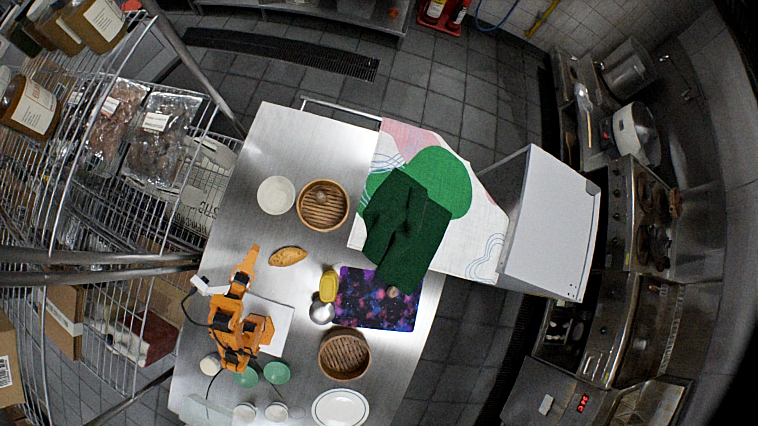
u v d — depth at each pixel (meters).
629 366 0.519
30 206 0.582
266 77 1.821
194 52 1.905
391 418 0.622
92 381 1.220
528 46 1.878
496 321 1.397
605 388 0.514
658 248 0.599
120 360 1.305
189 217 1.164
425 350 1.372
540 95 1.820
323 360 0.669
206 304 0.718
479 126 1.725
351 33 1.921
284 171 0.819
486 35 1.953
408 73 1.826
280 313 0.705
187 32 1.973
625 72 1.099
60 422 0.989
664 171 0.912
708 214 0.433
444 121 1.731
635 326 0.575
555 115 1.773
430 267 0.744
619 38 1.169
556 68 1.646
